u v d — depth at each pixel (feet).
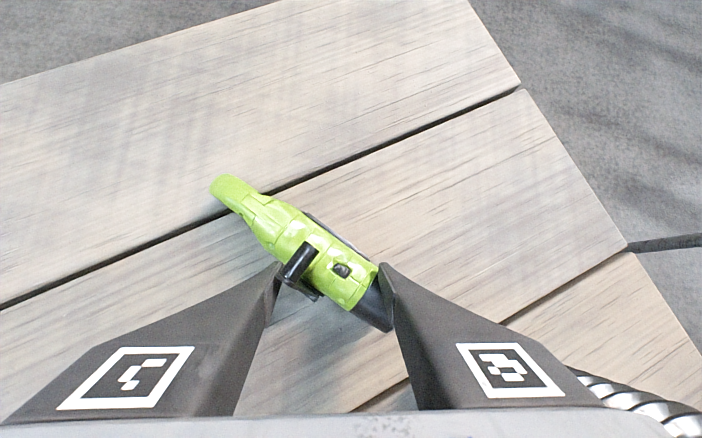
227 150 0.716
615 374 0.684
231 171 0.705
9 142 0.671
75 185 0.664
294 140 0.738
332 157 0.737
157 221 0.664
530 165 0.785
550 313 0.701
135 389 0.205
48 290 0.651
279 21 0.811
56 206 0.650
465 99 0.812
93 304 0.615
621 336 0.705
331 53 0.804
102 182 0.671
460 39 0.855
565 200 0.772
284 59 0.786
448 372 0.236
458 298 0.689
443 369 0.240
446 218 0.730
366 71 0.802
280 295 0.653
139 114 0.715
